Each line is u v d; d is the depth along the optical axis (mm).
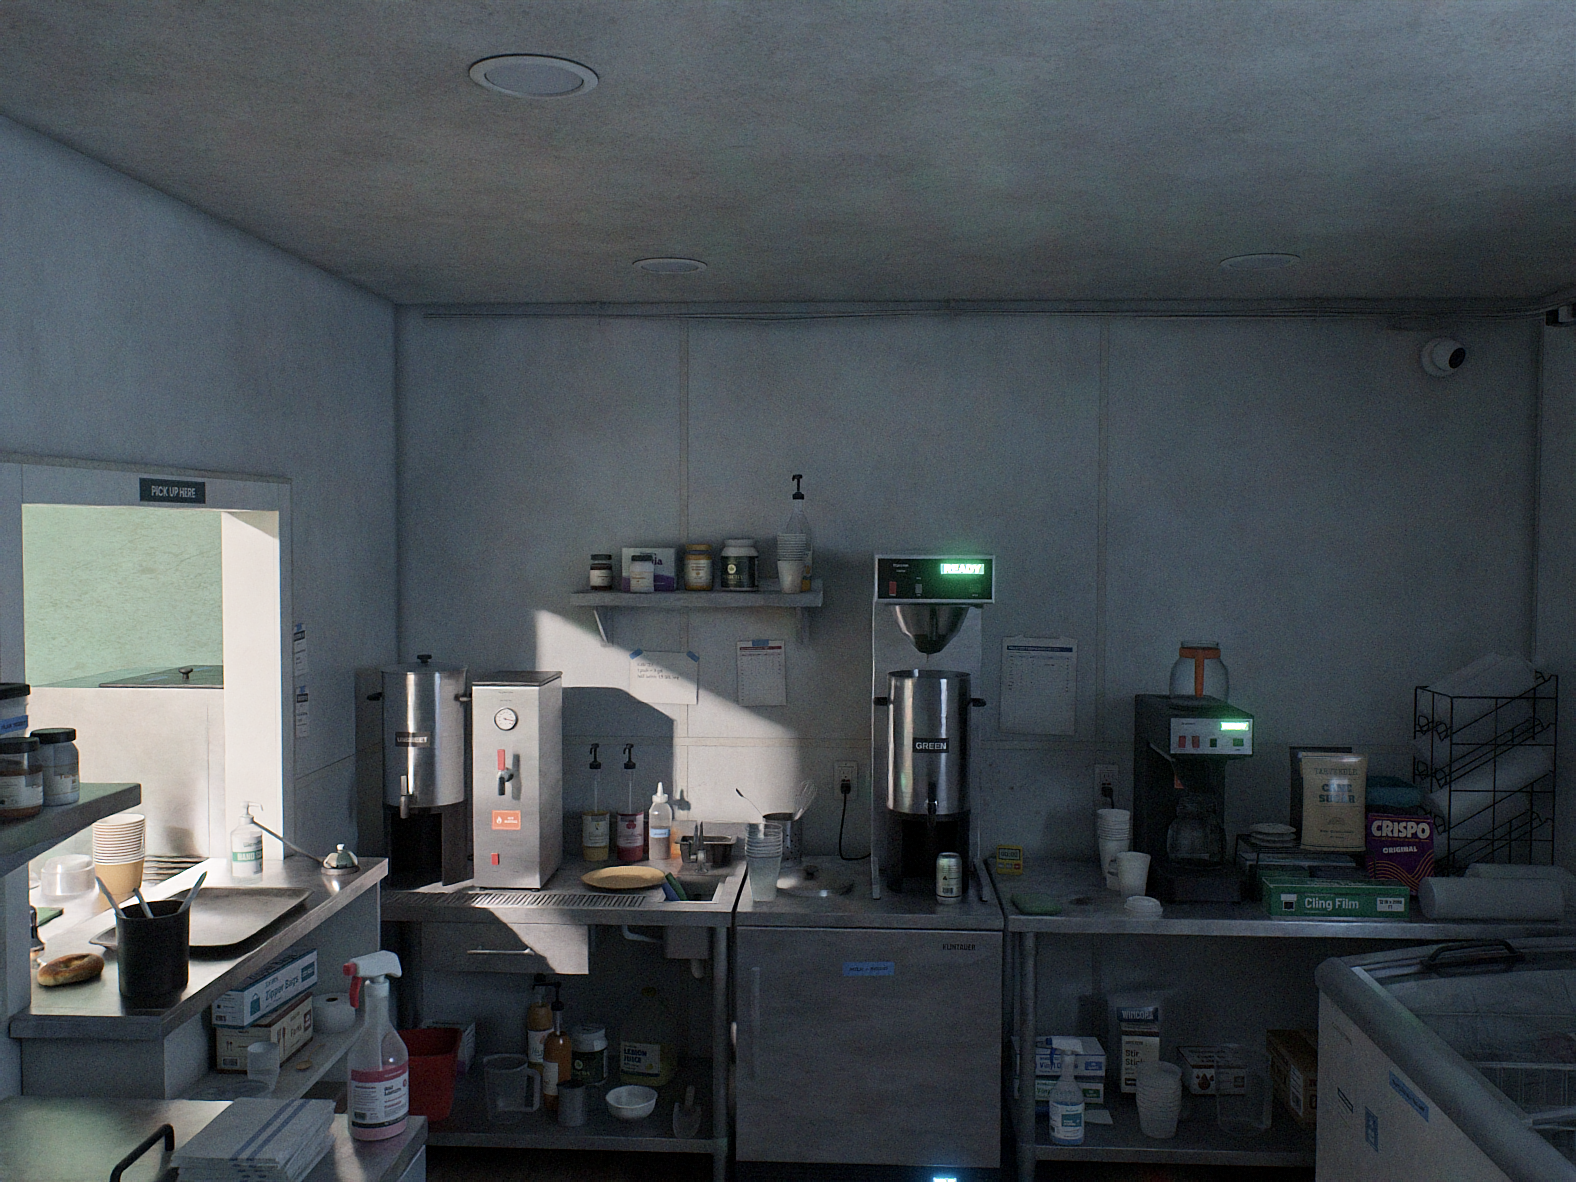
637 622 4019
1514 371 3858
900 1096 3406
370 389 3819
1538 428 3847
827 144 2325
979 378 3938
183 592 4088
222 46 1860
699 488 3994
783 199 2715
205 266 2854
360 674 3754
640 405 3993
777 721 4009
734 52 1877
